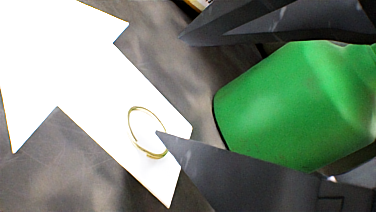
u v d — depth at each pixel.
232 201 0.108
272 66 0.260
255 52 0.450
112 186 0.168
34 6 0.191
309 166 0.261
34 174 0.142
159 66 0.257
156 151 0.203
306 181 0.096
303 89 0.239
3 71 0.155
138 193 0.178
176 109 0.244
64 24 0.201
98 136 0.176
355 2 0.141
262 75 0.262
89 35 0.213
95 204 0.156
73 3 0.218
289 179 0.096
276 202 0.096
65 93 0.175
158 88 0.241
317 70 0.236
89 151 0.169
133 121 0.202
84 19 0.218
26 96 0.157
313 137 0.244
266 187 0.100
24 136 0.146
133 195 0.175
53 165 0.150
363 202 0.091
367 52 0.243
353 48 0.251
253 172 0.105
